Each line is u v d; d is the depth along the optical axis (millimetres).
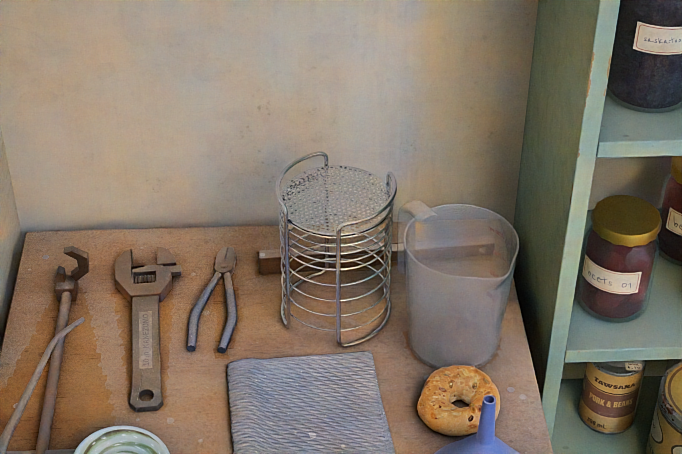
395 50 1503
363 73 1520
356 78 1524
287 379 1397
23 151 1568
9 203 1580
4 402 1380
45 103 1526
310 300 1504
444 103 1552
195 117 1548
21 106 1527
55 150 1569
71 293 1494
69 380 1405
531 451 1329
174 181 1606
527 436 1345
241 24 1472
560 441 1735
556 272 1386
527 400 1384
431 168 1612
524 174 1556
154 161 1586
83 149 1570
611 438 1740
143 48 1486
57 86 1512
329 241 1585
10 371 1415
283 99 1538
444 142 1588
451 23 1484
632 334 1461
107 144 1567
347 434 1339
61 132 1553
